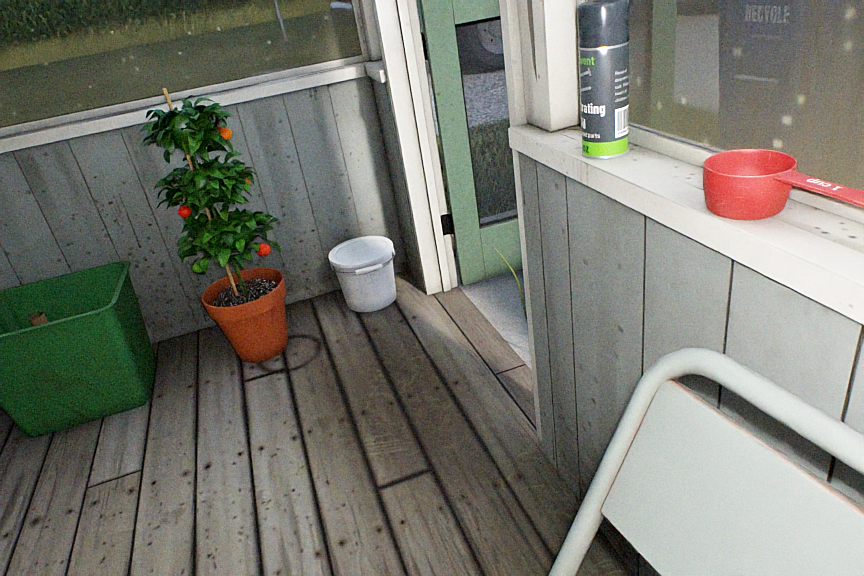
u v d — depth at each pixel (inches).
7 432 72.88
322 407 68.00
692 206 26.48
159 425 69.64
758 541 16.41
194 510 57.35
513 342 73.60
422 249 83.62
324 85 79.55
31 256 76.71
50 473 65.12
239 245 68.99
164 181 68.09
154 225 79.95
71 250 77.94
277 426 66.35
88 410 71.36
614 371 38.72
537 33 37.41
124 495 60.51
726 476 17.45
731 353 27.43
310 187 84.57
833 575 14.76
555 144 37.20
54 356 66.80
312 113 80.53
